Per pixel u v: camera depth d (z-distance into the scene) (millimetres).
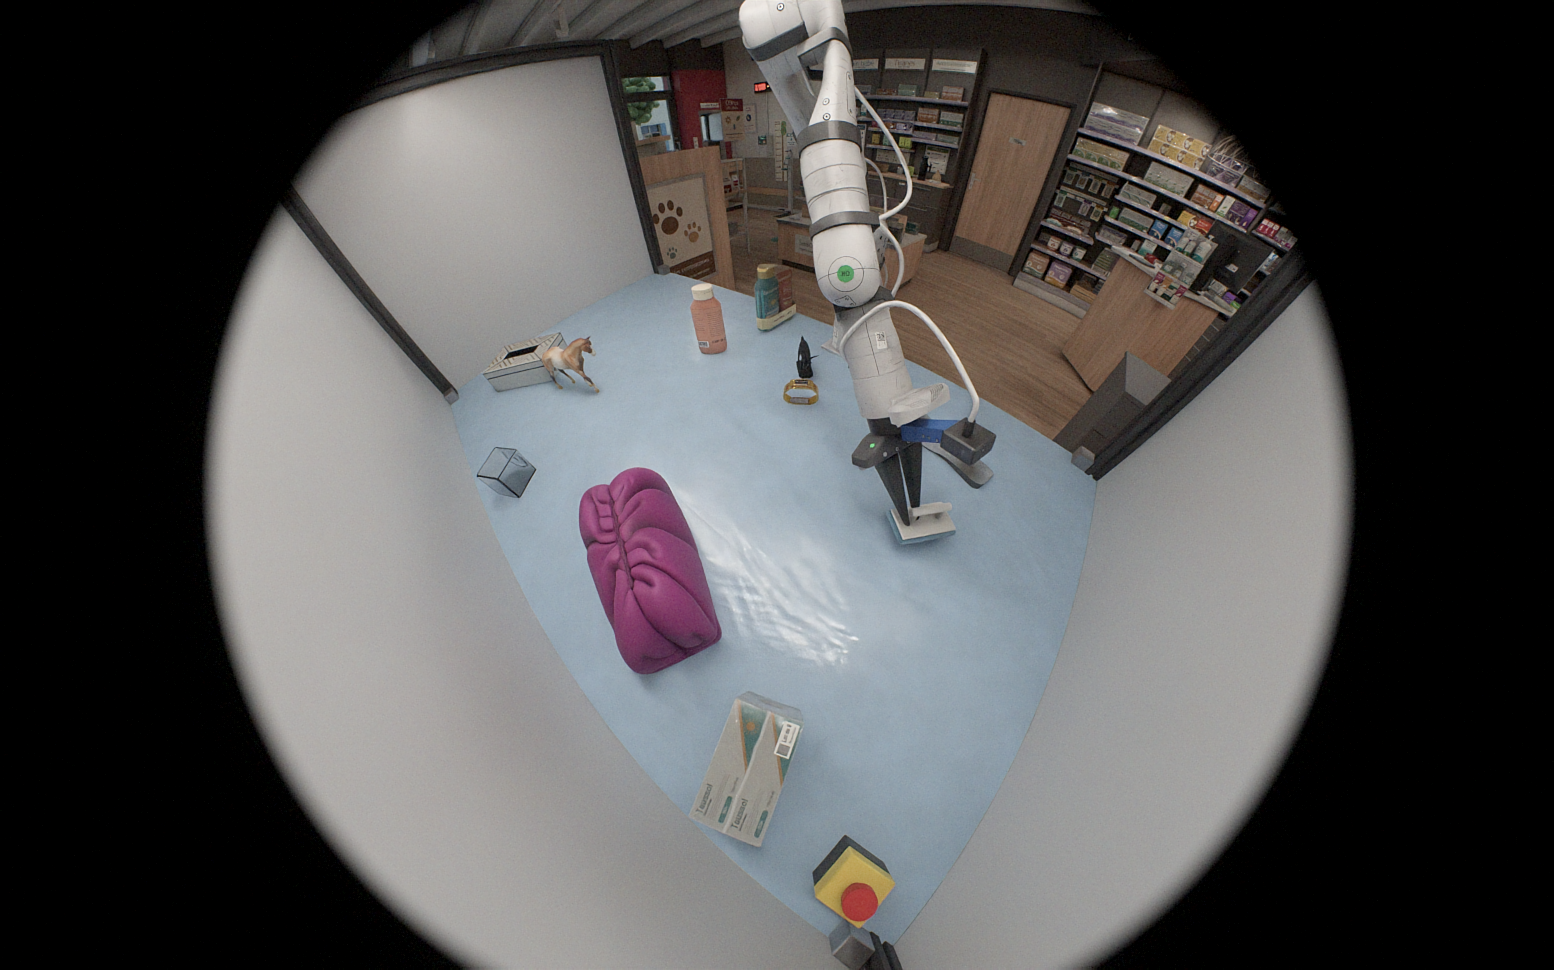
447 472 496
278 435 143
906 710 374
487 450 662
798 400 696
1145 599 282
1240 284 897
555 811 180
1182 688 172
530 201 684
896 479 422
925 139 2617
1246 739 96
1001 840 231
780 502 562
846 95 206
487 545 468
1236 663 135
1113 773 183
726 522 543
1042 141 2034
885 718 371
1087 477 573
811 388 650
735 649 431
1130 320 1512
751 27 172
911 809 301
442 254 586
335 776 70
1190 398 336
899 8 1686
